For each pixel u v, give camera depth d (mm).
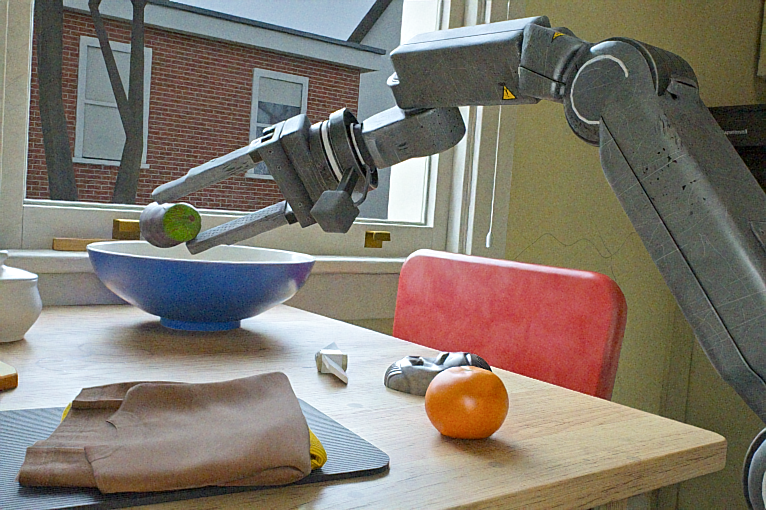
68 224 1157
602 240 1878
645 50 409
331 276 1382
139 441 474
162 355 793
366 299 1435
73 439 485
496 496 468
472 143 1584
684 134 391
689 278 376
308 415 596
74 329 898
